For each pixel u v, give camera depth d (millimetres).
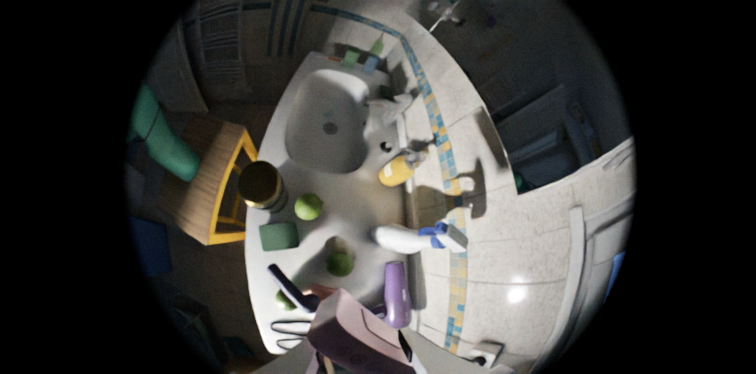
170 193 116
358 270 357
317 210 317
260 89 937
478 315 184
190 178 178
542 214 144
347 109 682
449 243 202
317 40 675
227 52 436
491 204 248
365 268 367
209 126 243
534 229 152
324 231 354
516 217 192
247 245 242
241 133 308
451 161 362
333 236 361
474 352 111
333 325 51
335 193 402
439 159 401
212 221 214
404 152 538
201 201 195
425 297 342
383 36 706
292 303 207
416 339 55
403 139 553
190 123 191
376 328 71
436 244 230
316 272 306
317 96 617
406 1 442
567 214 96
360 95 661
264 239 250
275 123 371
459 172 335
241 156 911
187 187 170
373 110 577
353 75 604
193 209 172
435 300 308
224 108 869
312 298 227
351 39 714
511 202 207
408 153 522
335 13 505
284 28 465
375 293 350
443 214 363
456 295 259
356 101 687
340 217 387
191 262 352
